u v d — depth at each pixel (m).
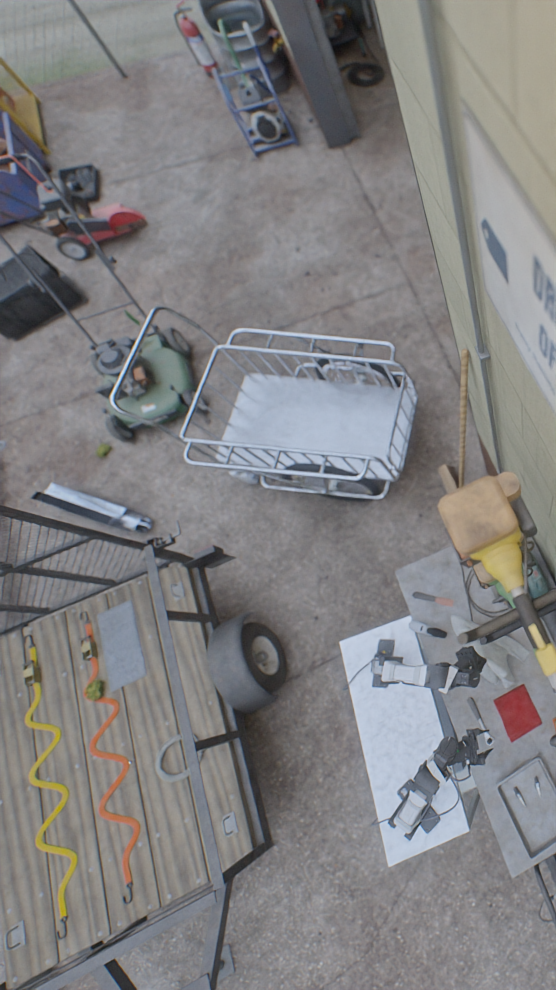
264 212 3.719
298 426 2.704
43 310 3.231
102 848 1.937
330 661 2.578
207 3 3.993
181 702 1.881
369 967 2.132
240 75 4.034
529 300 0.704
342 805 2.347
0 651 2.188
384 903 2.214
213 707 2.128
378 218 3.725
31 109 3.925
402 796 1.719
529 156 0.505
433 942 2.169
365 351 3.287
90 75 4.248
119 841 1.946
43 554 1.829
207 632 2.269
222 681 2.117
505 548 0.872
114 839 1.948
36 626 2.230
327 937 2.166
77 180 3.786
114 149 3.925
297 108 4.158
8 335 3.188
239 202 3.750
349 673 1.868
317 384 2.804
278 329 3.334
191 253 3.556
